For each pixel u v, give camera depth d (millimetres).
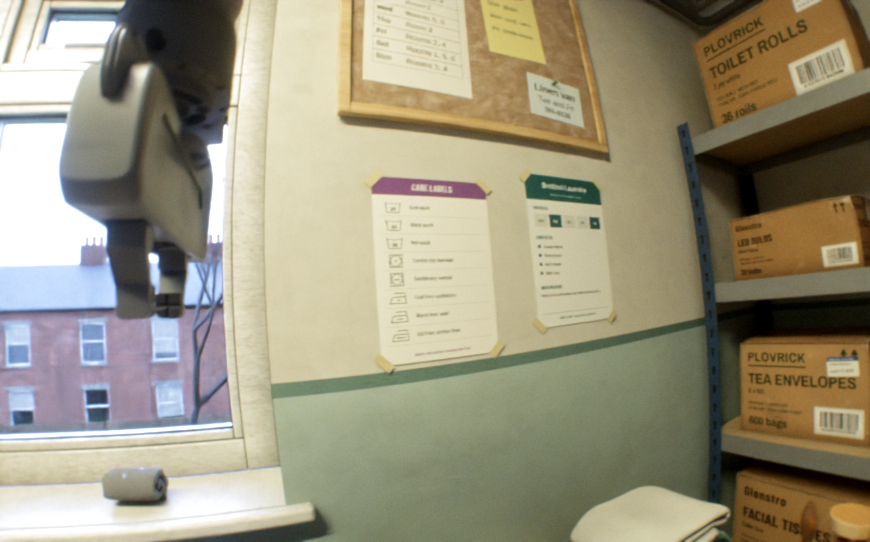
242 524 453
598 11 950
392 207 628
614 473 772
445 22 709
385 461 575
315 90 596
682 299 934
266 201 548
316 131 590
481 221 695
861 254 638
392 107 632
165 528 411
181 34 194
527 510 670
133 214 150
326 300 569
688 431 900
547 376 720
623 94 933
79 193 124
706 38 921
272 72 568
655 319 876
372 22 642
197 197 281
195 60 201
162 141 174
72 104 125
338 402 558
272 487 559
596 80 893
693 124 1079
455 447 626
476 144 713
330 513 528
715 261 1032
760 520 791
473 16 741
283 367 531
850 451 608
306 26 600
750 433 838
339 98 595
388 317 604
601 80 902
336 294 577
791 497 729
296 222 563
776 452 742
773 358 813
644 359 844
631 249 863
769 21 748
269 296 535
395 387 597
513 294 708
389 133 643
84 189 124
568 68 840
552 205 770
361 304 591
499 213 716
